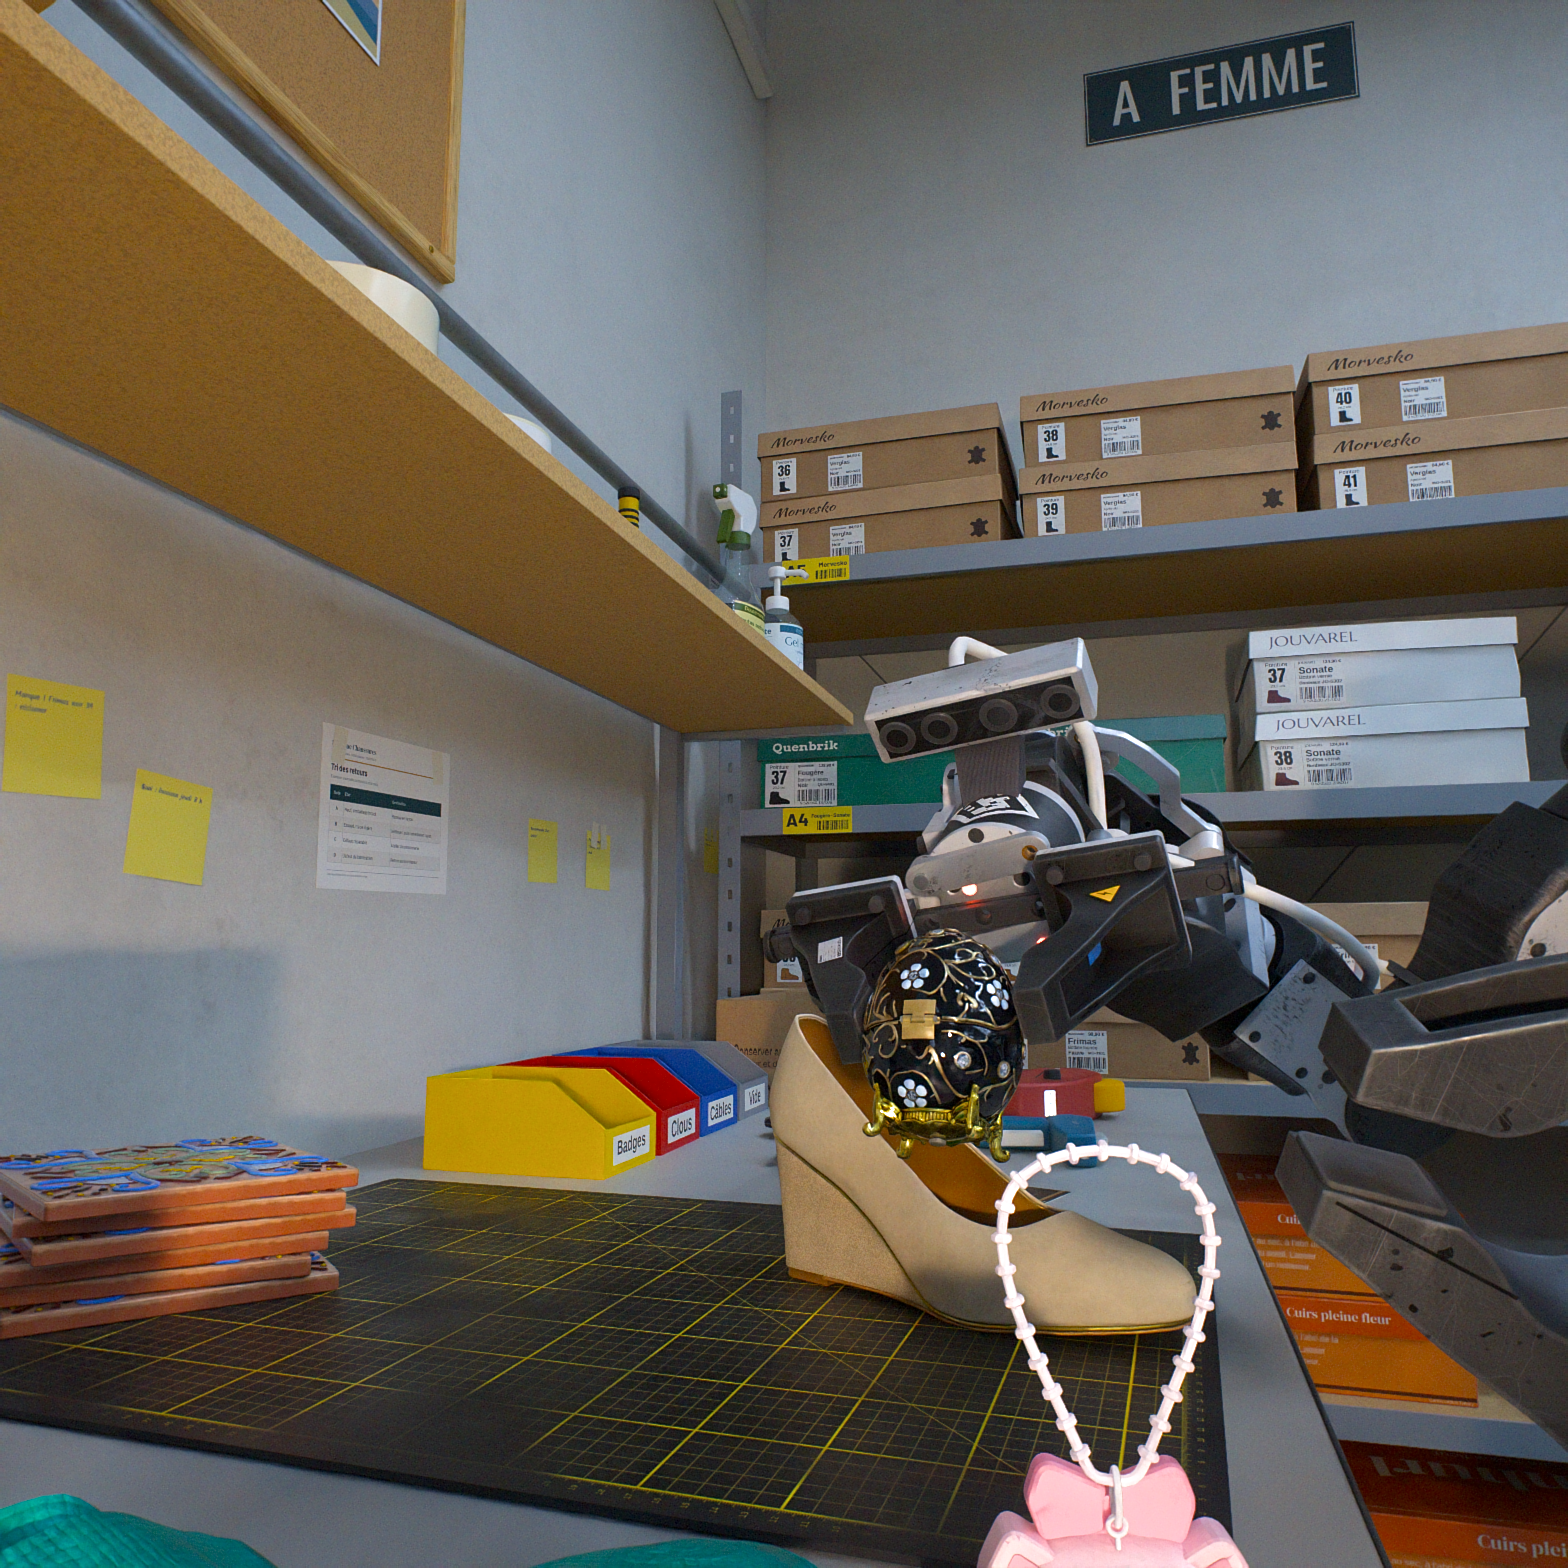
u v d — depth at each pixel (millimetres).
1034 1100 1200
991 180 2441
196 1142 722
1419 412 1718
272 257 561
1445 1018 189
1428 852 2042
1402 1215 179
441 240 1273
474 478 823
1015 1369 504
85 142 481
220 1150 688
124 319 616
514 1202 841
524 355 1471
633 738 1749
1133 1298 526
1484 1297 179
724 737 1763
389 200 1183
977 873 436
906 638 2333
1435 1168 1973
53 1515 212
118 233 542
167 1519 382
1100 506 1815
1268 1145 2047
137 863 860
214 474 816
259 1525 378
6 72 443
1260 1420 461
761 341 2498
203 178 515
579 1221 781
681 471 1995
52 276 576
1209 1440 430
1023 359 2368
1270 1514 384
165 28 922
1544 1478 1671
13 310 607
